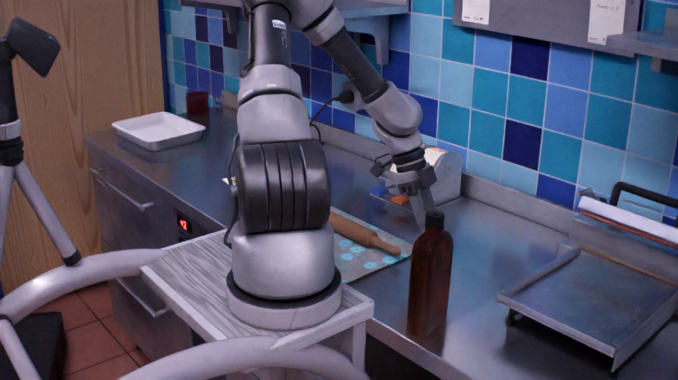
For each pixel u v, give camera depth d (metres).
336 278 1.012
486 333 1.118
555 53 1.413
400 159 1.317
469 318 1.164
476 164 1.672
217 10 2.461
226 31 2.445
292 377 1.490
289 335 0.940
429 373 1.512
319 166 0.912
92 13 2.596
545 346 1.076
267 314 0.938
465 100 1.650
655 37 1.046
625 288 1.129
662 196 1.140
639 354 1.040
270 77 0.979
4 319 0.971
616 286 1.137
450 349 1.077
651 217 1.319
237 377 1.724
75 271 1.053
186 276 1.094
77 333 2.645
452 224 1.536
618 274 1.178
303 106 0.990
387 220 1.558
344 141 2.029
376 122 1.325
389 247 1.360
